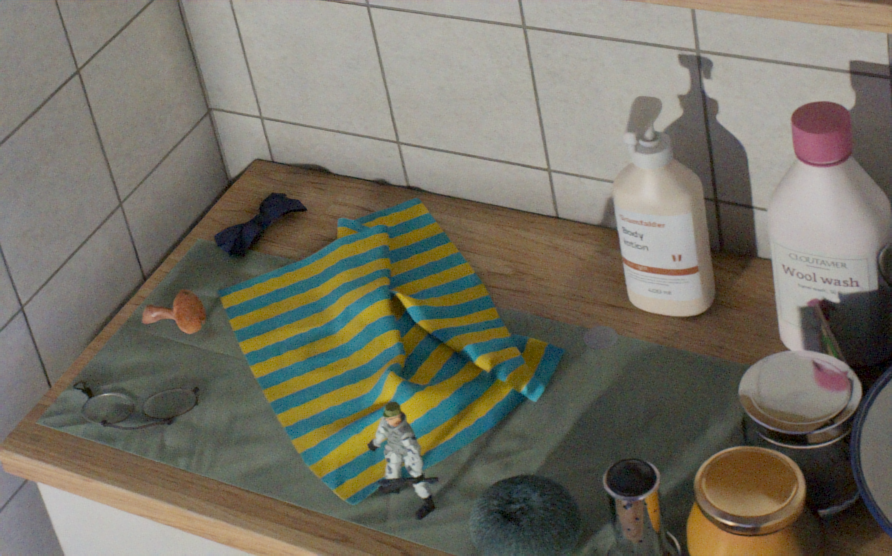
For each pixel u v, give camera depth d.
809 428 1.320
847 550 1.334
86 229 1.748
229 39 1.821
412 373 1.578
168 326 1.700
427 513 1.444
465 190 1.759
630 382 1.516
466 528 1.425
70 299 1.741
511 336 1.581
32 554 1.740
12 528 1.712
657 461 1.440
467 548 1.409
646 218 1.522
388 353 1.594
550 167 1.686
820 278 1.443
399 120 1.755
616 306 1.597
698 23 1.512
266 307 1.691
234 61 1.834
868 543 1.335
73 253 1.738
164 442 1.575
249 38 1.804
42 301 1.708
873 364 1.472
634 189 1.518
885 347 1.467
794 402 1.342
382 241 1.718
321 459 1.516
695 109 1.561
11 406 1.690
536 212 1.725
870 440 1.313
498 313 1.619
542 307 1.616
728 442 1.440
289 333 1.654
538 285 1.640
